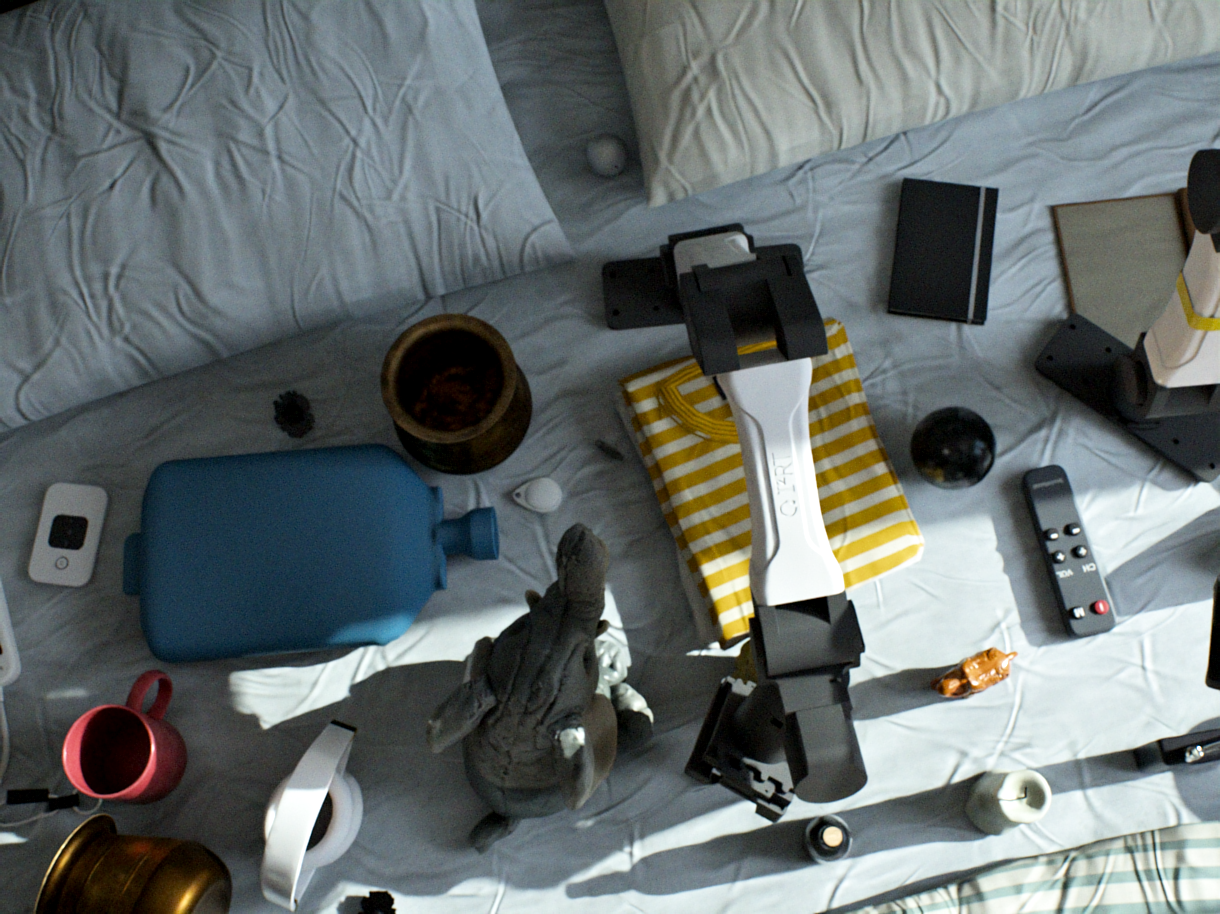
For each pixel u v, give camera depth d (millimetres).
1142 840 1348
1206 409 1385
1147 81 1614
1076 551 1459
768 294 1166
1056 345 1523
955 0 1511
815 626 1165
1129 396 1408
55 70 1536
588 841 1426
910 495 1502
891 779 1428
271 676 1484
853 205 1589
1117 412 1492
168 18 1545
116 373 1497
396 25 1541
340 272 1488
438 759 1455
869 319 1554
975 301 1538
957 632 1463
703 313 1140
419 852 1431
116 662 1495
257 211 1480
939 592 1474
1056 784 1420
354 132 1500
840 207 1589
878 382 1535
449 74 1536
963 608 1469
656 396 1499
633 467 1522
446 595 1497
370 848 1435
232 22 1537
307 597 1448
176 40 1530
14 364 1480
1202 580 1468
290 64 1517
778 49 1519
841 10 1518
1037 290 1556
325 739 1375
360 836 1438
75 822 1454
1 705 1474
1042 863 1356
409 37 1538
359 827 1416
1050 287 1556
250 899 1427
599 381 1548
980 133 1605
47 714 1483
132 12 1555
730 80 1520
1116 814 1411
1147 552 1477
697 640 1472
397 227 1490
